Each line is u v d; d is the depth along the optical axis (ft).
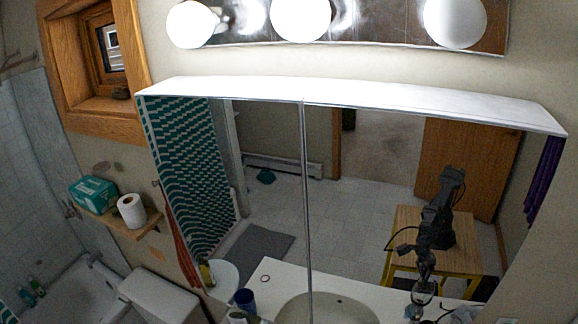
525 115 1.044
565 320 1.653
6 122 4.116
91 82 3.444
